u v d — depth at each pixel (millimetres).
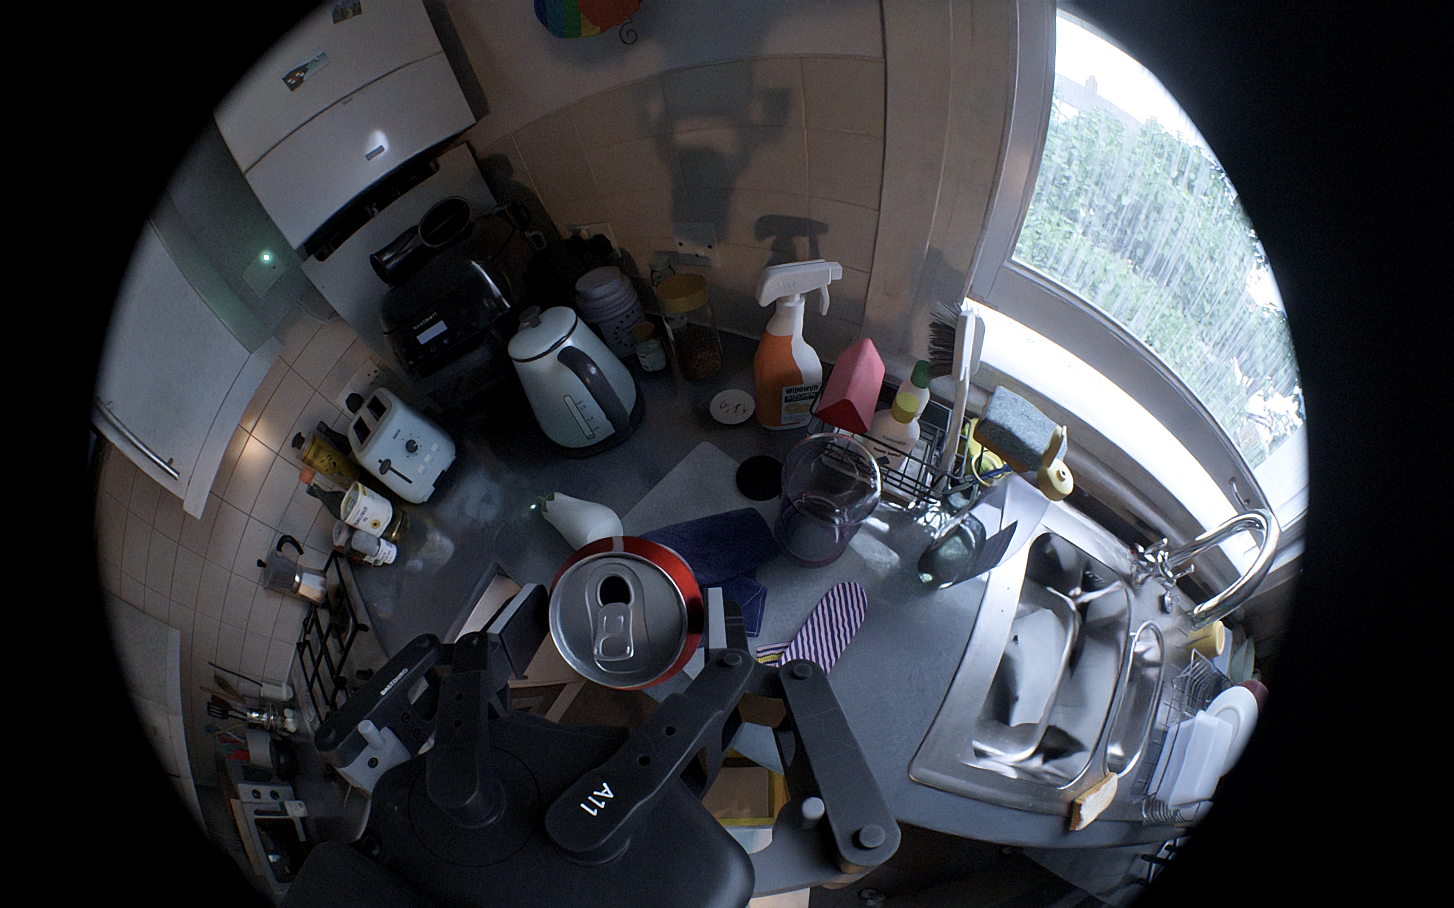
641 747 54
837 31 119
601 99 297
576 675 1011
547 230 641
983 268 300
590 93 293
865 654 362
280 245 230
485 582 514
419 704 74
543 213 591
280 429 409
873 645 365
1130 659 199
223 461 261
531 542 519
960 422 315
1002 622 326
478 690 63
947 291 340
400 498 640
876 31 99
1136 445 258
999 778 219
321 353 455
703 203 430
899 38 91
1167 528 208
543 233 656
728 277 546
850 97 191
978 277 316
